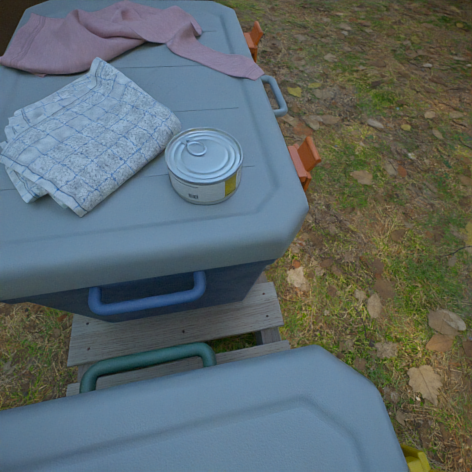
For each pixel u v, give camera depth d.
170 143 0.286
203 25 0.504
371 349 0.674
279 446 0.192
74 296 0.336
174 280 0.354
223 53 0.456
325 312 0.714
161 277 0.315
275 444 0.193
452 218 0.910
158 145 0.307
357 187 0.948
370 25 1.624
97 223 0.273
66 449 0.178
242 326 0.572
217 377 0.207
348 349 0.670
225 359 0.537
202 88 0.403
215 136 0.300
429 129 1.150
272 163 0.325
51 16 0.479
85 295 0.341
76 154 0.274
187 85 0.404
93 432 0.183
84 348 0.528
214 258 0.285
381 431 0.195
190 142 0.289
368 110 1.188
